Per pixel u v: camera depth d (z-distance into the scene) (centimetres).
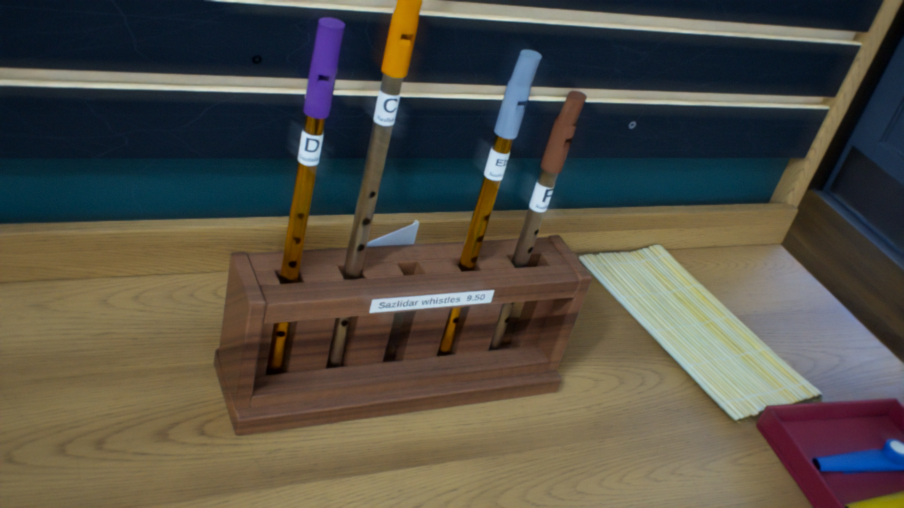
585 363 87.9
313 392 73.1
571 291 77.7
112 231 80.0
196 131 79.0
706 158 106.3
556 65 88.5
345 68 80.6
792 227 308.3
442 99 86.1
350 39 79.2
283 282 68.8
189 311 81.5
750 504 77.9
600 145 96.6
